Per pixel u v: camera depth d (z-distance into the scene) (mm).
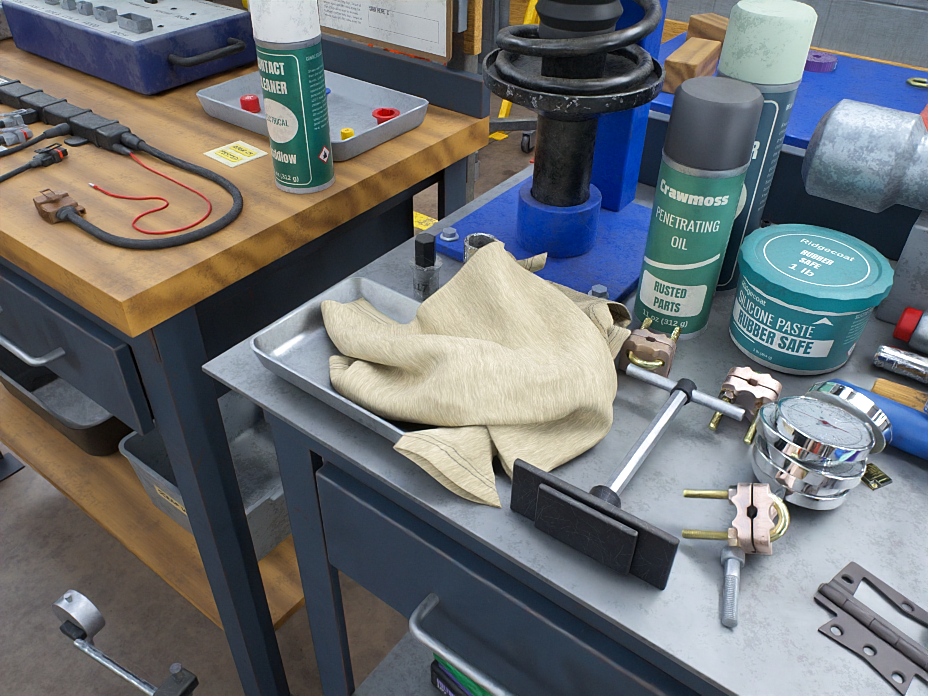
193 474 864
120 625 1391
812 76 2226
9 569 1484
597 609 452
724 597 451
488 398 525
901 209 737
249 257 761
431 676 1023
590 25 611
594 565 475
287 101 763
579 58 634
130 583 1461
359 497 613
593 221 730
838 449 469
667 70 2069
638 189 884
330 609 810
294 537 773
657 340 603
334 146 865
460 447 511
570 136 675
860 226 768
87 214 783
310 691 1297
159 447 1289
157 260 714
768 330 606
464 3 937
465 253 633
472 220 797
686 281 622
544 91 617
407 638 1092
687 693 488
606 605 453
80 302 720
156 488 1220
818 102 2060
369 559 652
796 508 513
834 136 634
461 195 1078
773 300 591
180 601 1431
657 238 618
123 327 685
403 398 540
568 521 469
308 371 606
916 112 2009
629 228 787
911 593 461
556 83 611
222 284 746
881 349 620
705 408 590
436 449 505
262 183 843
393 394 552
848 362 636
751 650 431
